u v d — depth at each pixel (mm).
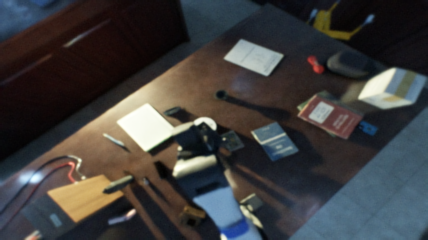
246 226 214
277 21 816
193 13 1936
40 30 894
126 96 1693
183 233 596
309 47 775
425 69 1390
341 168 637
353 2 1317
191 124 254
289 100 712
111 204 626
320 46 774
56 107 1419
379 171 1452
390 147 1501
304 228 1358
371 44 1492
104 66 1388
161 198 627
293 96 716
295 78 737
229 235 209
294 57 763
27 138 1498
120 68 1526
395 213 1368
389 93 594
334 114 665
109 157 670
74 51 1121
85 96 1534
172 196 628
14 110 1192
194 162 202
